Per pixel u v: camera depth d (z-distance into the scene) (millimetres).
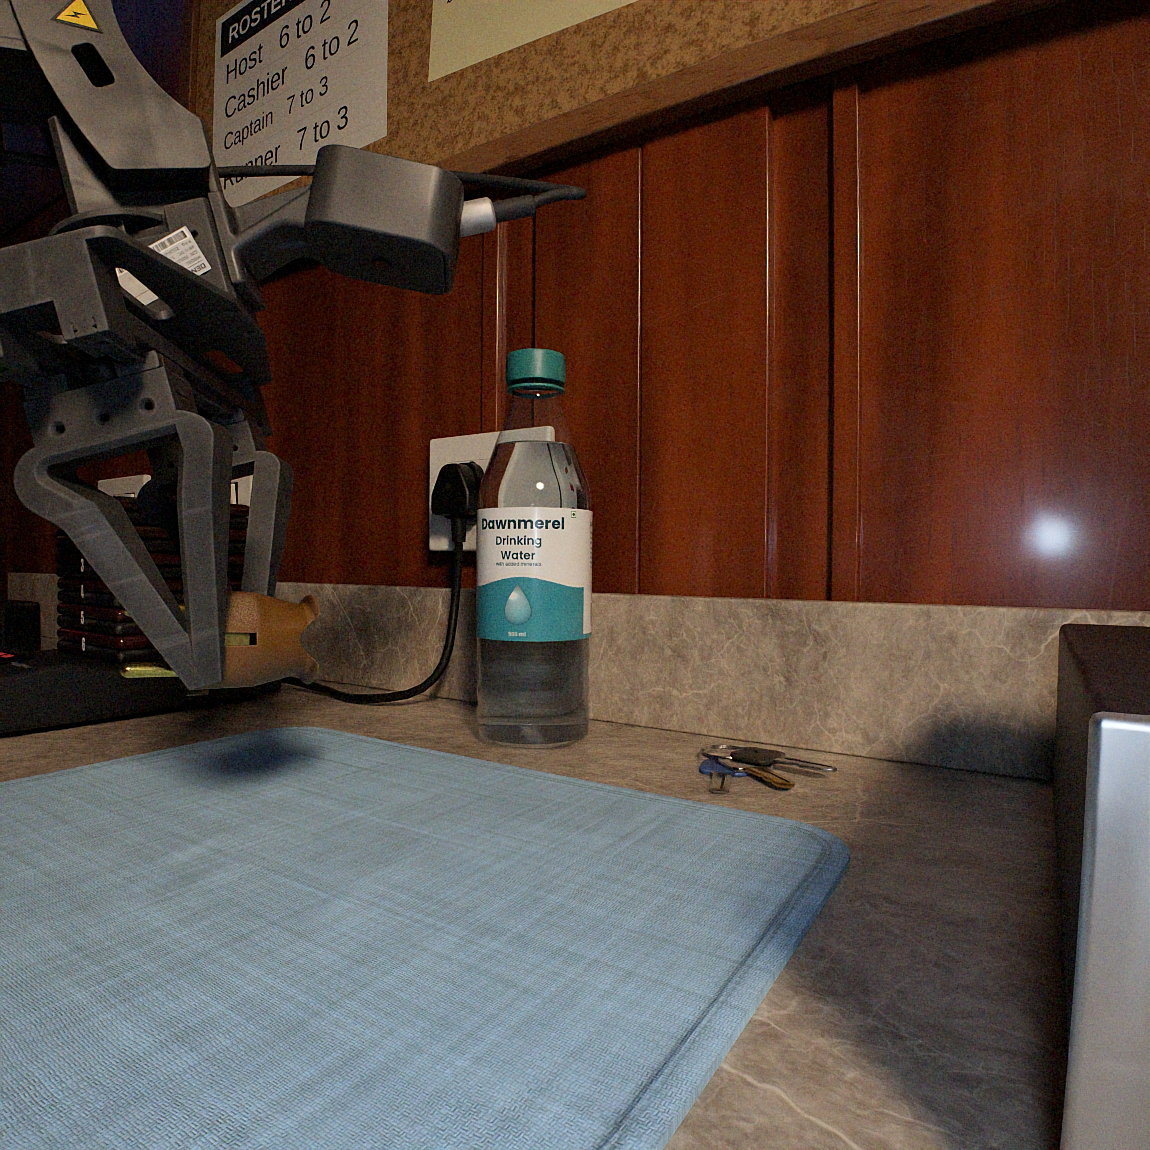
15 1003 152
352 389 635
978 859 244
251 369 288
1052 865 237
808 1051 146
